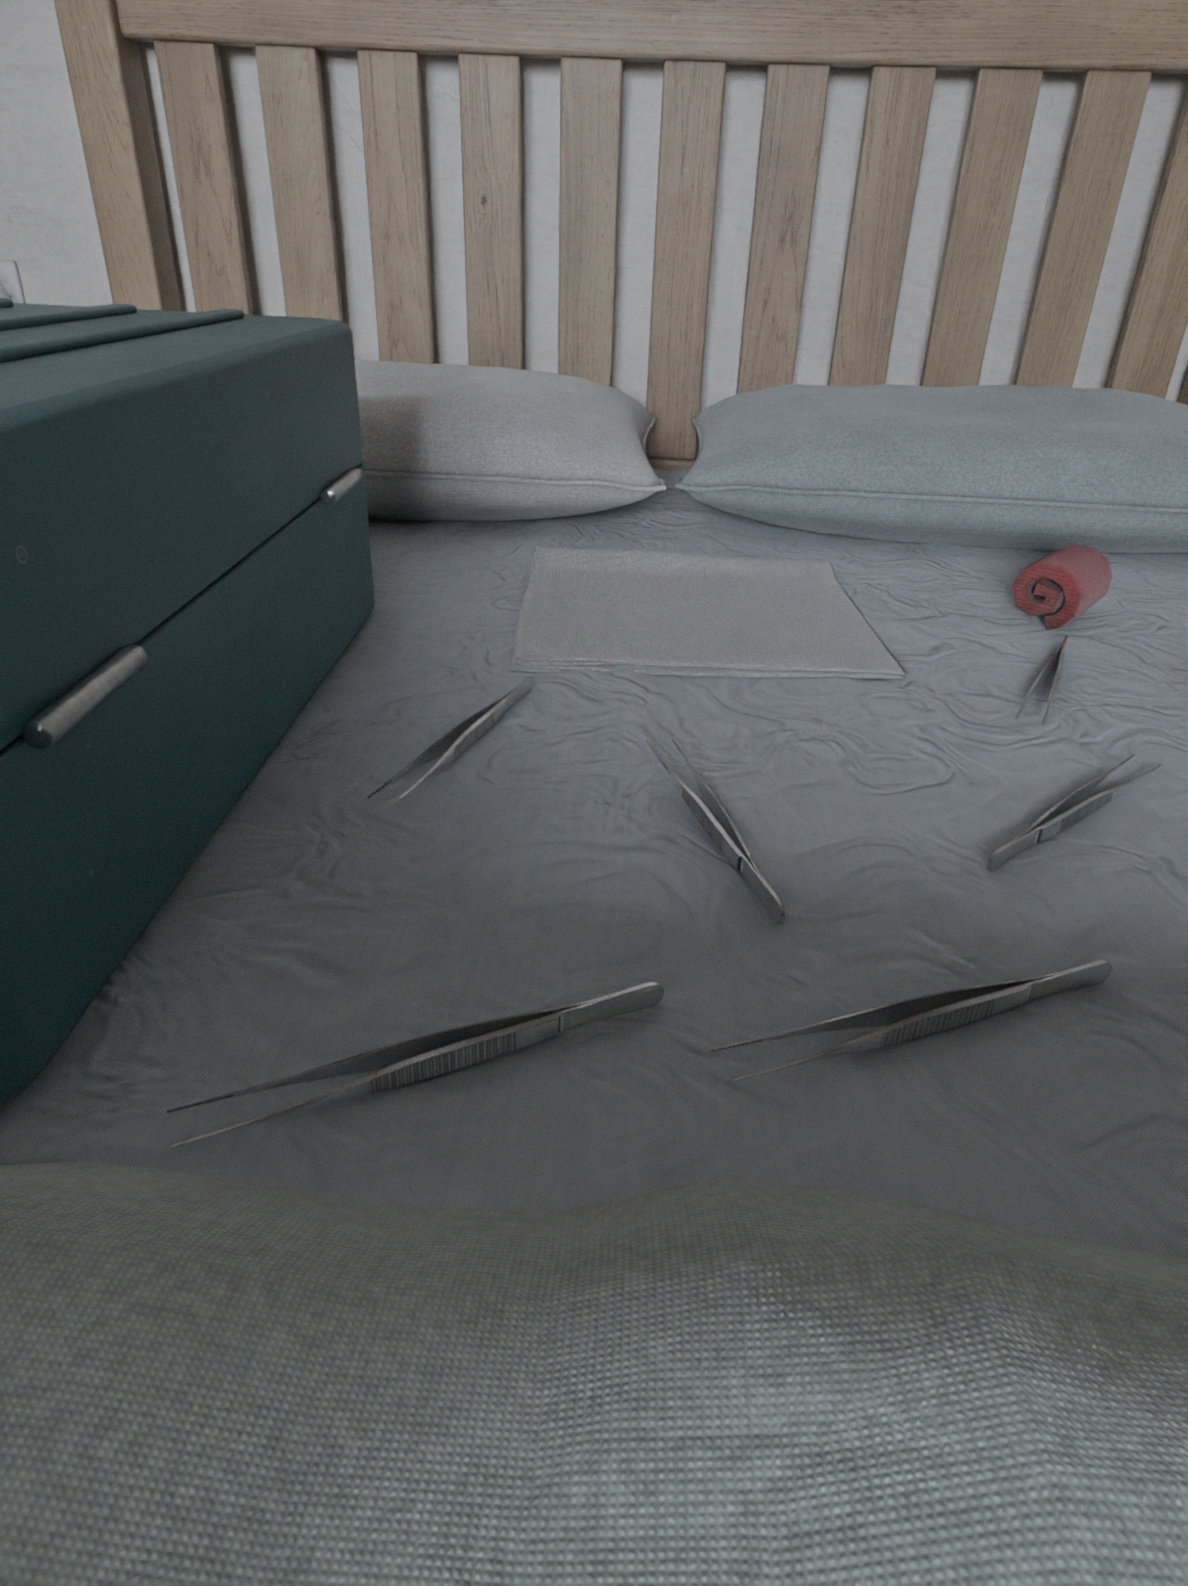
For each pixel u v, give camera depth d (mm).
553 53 1157
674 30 1138
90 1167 186
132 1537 119
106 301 1376
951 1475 118
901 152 1187
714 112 1179
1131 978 412
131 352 456
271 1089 342
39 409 319
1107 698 668
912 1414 126
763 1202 173
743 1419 131
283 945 411
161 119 1270
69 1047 357
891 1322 138
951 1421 124
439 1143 324
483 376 1122
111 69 1178
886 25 1125
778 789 546
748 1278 146
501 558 925
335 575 648
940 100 1212
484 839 487
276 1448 131
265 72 1188
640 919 436
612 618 773
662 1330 143
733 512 985
